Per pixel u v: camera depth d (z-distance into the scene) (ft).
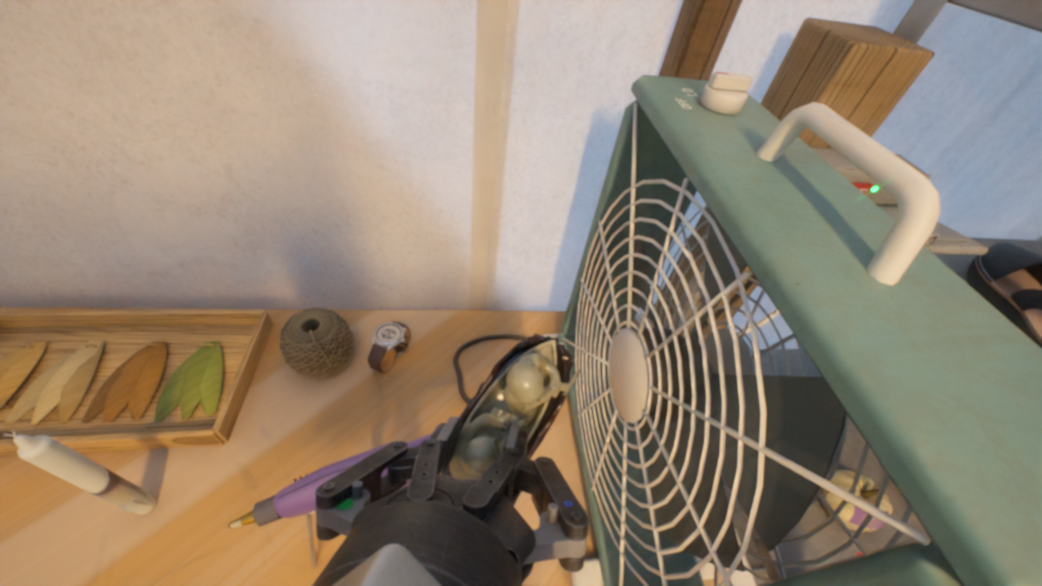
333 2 1.378
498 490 0.652
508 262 2.315
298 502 1.154
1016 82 1.808
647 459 1.704
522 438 0.888
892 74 1.303
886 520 0.486
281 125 1.659
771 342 3.236
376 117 1.672
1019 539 0.394
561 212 2.087
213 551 1.420
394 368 1.996
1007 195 2.328
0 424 1.600
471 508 0.595
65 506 1.456
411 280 2.375
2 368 1.697
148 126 1.603
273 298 2.365
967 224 2.473
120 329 1.945
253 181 1.823
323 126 1.680
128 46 1.406
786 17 1.527
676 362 1.154
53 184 1.734
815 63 1.369
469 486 0.686
